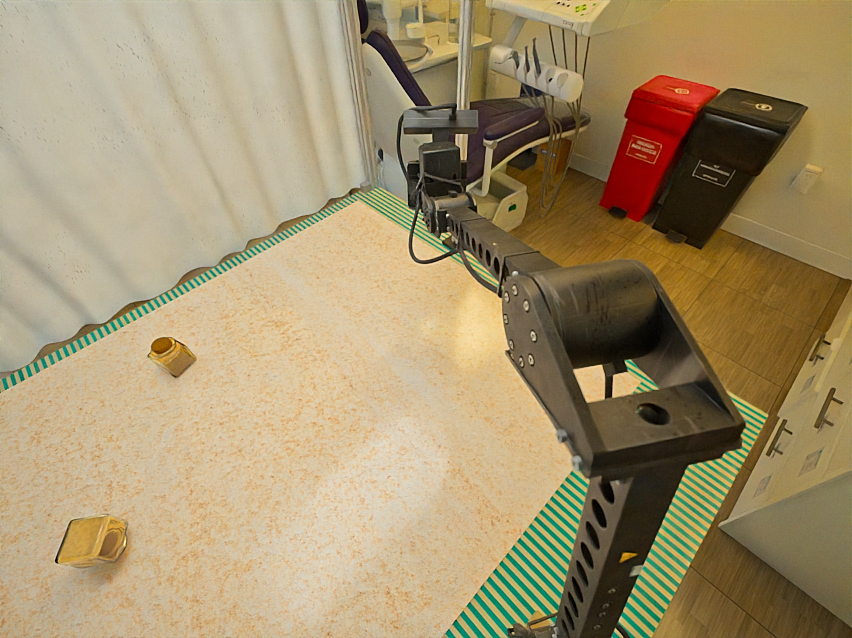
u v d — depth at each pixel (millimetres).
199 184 958
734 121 1752
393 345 886
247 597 594
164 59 794
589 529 294
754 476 1335
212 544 642
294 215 1211
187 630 572
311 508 672
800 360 1714
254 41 875
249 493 692
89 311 932
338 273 1045
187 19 774
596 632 326
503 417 765
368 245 1114
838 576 1075
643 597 578
